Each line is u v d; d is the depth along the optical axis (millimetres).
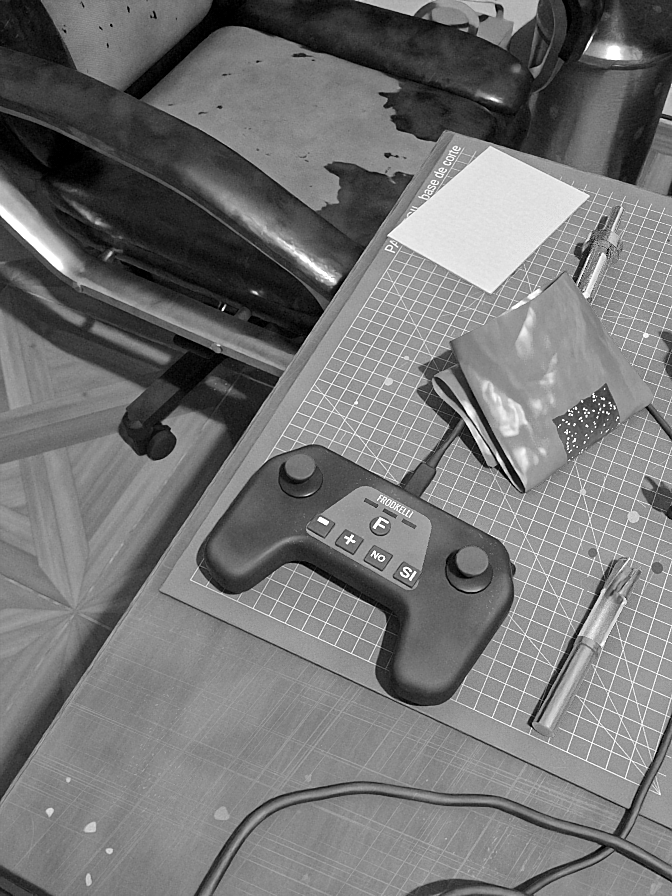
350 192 1113
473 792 456
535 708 476
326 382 596
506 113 1241
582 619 504
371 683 484
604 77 1475
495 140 1216
